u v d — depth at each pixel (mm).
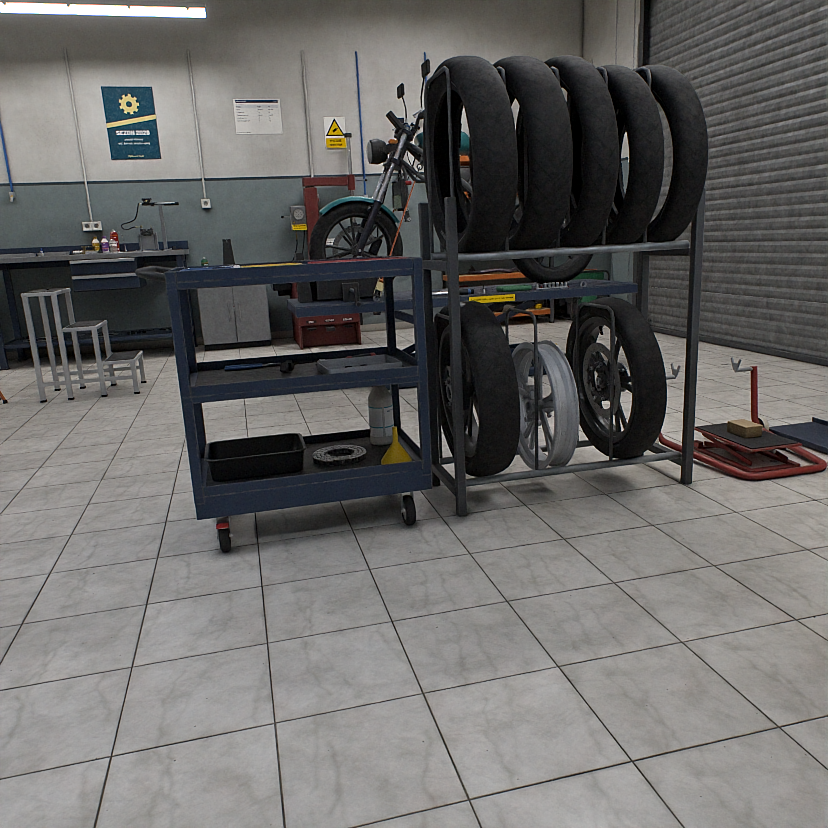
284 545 2235
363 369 2231
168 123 6454
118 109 6332
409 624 1743
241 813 1191
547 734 1340
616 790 1200
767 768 1233
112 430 3787
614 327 2422
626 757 1273
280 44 6535
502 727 1365
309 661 1611
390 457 2304
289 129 6712
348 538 2264
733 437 2796
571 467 2495
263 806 1204
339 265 2059
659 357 2341
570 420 2374
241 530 2370
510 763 1272
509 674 1527
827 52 4316
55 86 6182
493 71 2069
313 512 2496
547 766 1261
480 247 2225
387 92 6852
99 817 1199
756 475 2579
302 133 6747
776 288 4879
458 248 2311
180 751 1345
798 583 1849
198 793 1240
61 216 6410
